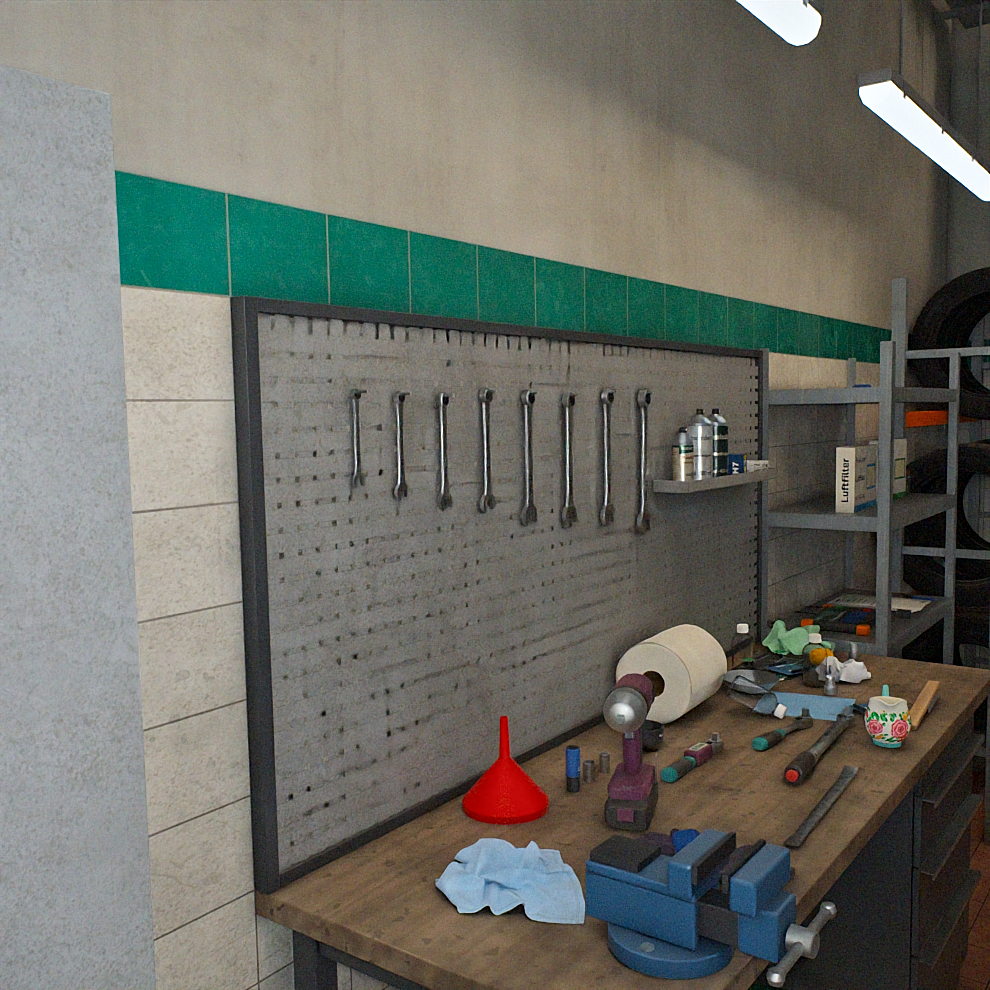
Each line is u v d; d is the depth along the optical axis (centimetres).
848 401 293.2
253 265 147.8
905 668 274.1
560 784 193.5
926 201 468.2
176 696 139.8
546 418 208.5
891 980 234.6
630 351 236.7
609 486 227.7
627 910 133.6
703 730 224.4
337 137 161.6
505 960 131.5
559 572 214.9
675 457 248.8
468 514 188.3
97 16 127.1
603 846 138.4
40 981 81.1
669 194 256.6
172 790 139.8
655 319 251.3
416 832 172.5
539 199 209.0
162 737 138.2
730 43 283.4
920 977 232.9
